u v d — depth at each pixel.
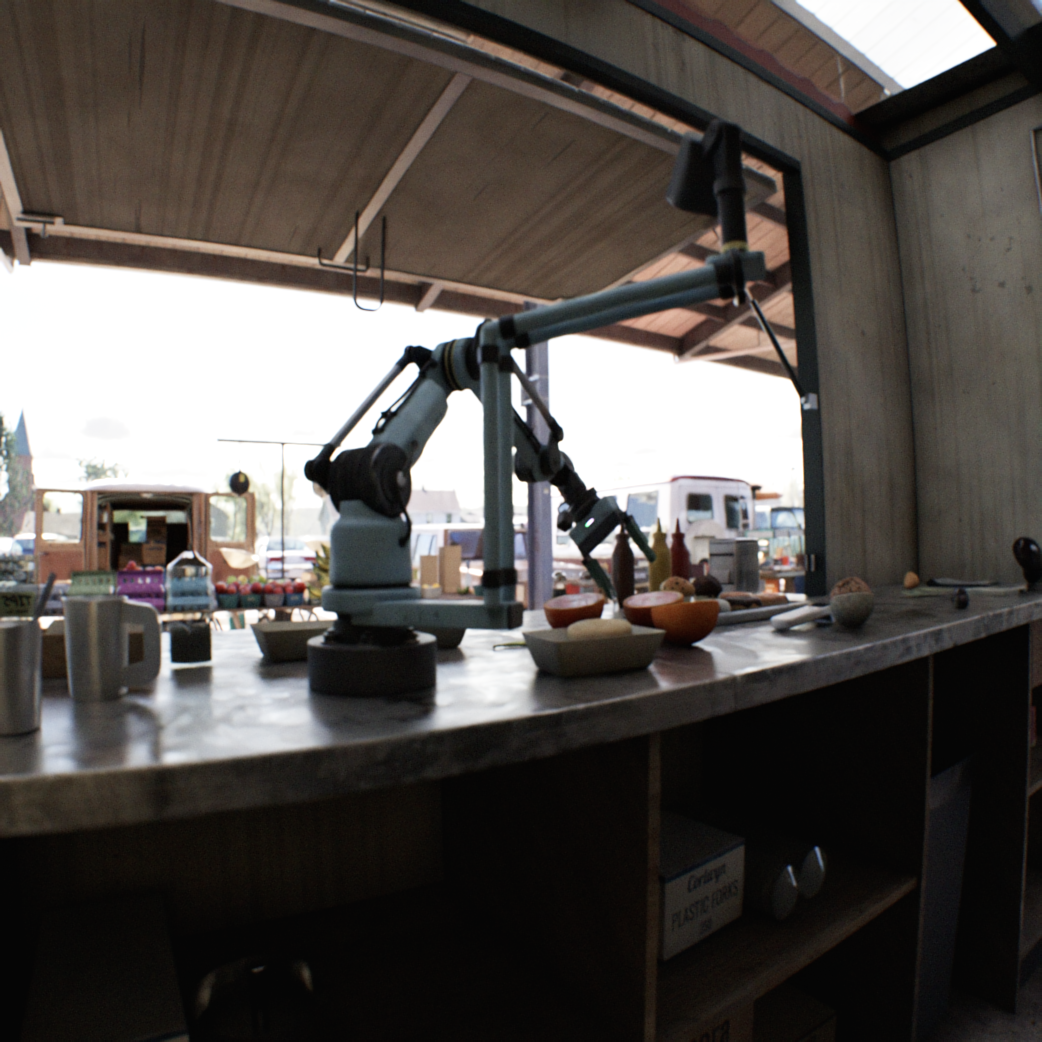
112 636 0.674
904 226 2.255
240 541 8.673
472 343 0.949
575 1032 0.802
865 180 2.189
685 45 1.719
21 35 1.161
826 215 2.029
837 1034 1.233
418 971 0.945
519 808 1.005
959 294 2.085
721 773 1.563
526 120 1.647
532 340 0.730
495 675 0.847
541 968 0.945
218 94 1.436
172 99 1.426
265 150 1.673
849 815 1.254
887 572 2.117
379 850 1.186
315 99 1.502
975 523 2.051
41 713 0.591
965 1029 1.364
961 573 2.092
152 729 0.563
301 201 1.939
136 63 1.294
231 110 1.498
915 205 2.211
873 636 1.030
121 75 1.320
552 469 1.141
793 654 0.913
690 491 9.192
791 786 1.384
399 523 0.784
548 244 2.325
